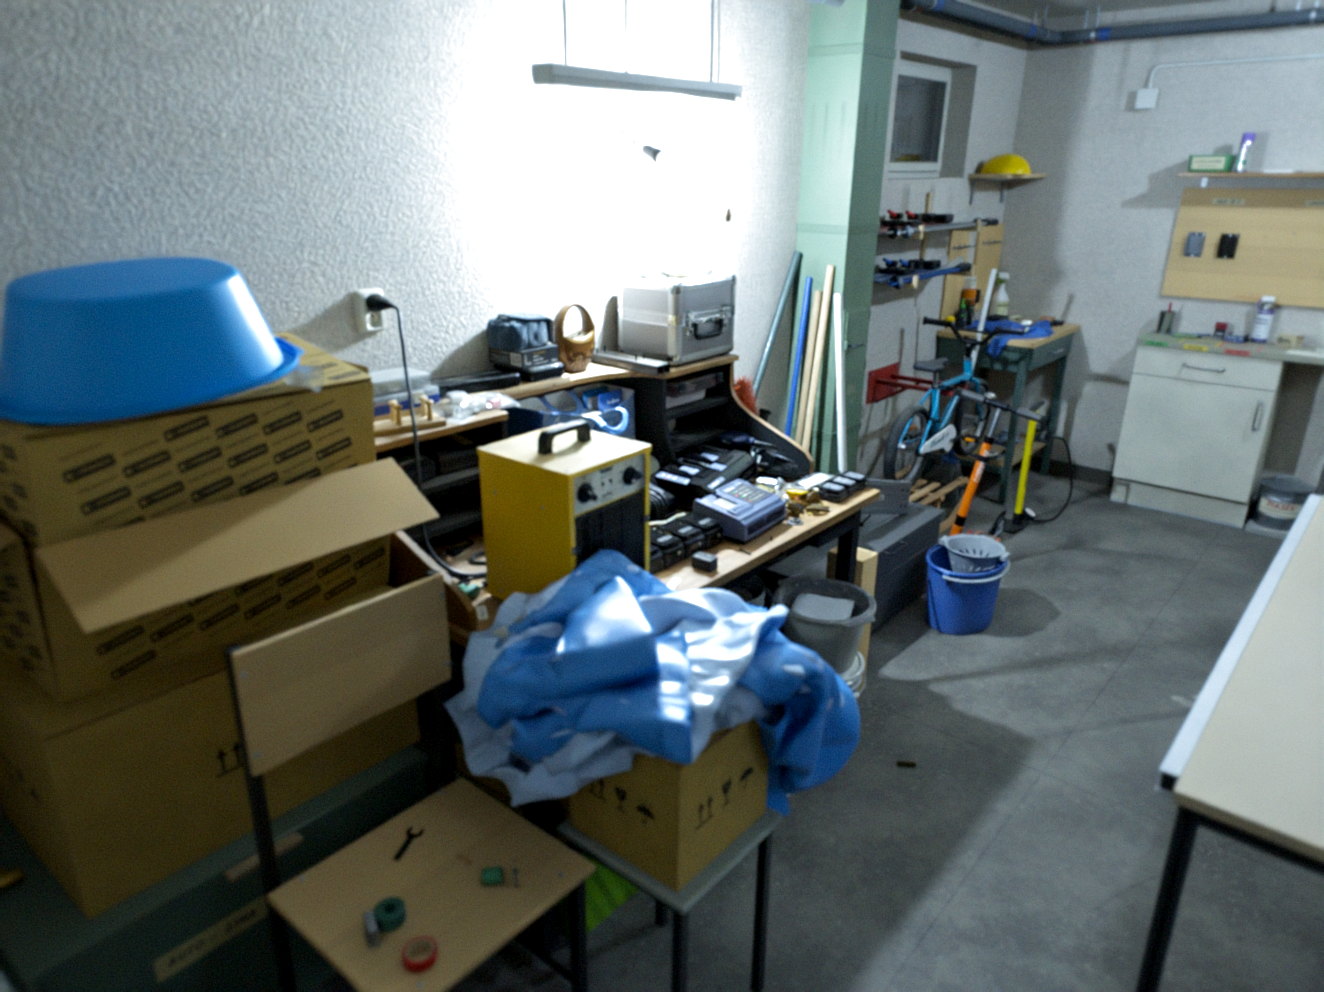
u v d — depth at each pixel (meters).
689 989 1.964
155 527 1.497
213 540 1.525
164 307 1.436
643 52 2.681
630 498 2.015
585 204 2.642
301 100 1.953
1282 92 4.161
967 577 3.328
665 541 2.182
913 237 3.763
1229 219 4.385
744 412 2.940
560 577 1.853
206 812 1.689
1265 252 4.330
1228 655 1.907
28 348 1.380
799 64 3.282
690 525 2.312
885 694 3.053
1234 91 4.268
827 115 3.317
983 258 4.941
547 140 2.482
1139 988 1.634
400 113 2.133
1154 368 4.507
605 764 1.562
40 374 1.384
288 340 1.890
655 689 1.510
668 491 2.541
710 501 2.405
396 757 1.989
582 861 1.674
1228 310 4.499
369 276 2.166
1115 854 2.370
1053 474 5.243
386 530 1.695
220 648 1.703
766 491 2.473
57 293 1.389
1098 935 2.123
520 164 2.430
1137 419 4.616
